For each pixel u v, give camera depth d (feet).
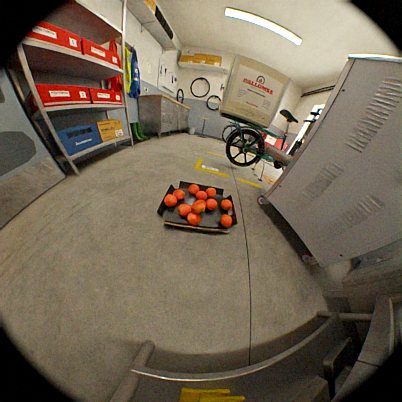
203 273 0.974
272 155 1.648
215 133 9.232
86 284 0.402
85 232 0.778
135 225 1.189
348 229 0.537
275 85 1.114
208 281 0.909
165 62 2.909
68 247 0.515
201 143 6.086
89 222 0.901
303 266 1.132
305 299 0.667
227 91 1.494
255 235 1.557
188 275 0.921
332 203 0.750
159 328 0.412
